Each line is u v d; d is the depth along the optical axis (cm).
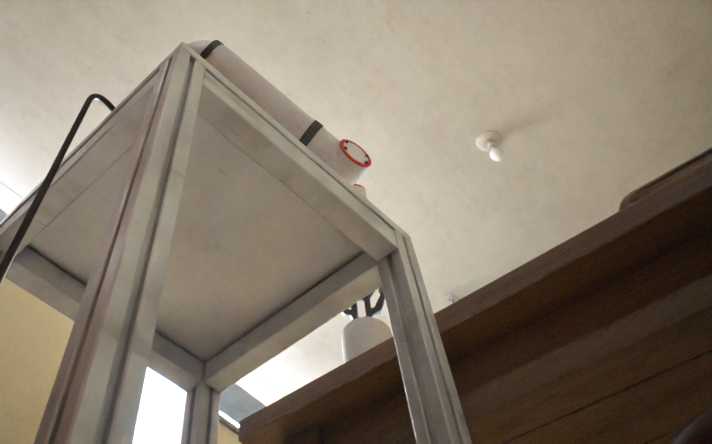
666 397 93.0
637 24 269.3
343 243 87.1
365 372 92.7
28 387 260.8
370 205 84.5
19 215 82.2
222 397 427.7
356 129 298.5
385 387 93.9
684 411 94.4
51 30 279.2
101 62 285.9
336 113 294.7
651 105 287.5
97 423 33.1
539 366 81.4
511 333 87.5
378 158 305.9
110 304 39.3
